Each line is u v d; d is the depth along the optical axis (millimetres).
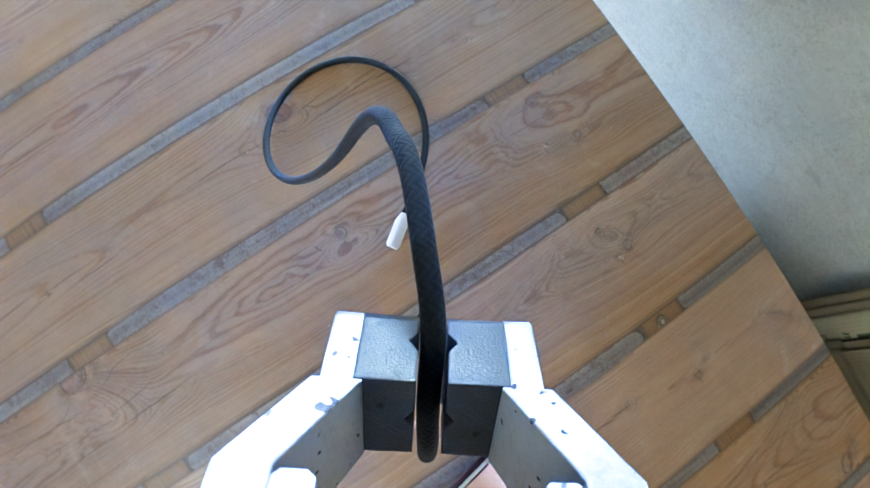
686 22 843
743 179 941
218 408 318
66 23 344
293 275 332
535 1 369
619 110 362
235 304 327
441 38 360
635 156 359
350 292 333
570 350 338
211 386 319
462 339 90
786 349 348
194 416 316
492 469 300
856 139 681
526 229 346
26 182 327
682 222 355
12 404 307
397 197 343
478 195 347
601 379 337
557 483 67
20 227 323
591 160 356
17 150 330
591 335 340
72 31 343
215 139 340
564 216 349
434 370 91
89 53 342
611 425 333
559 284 343
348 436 84
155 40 347
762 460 336
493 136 353
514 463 84
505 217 346
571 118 359
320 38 354
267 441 70
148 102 340
